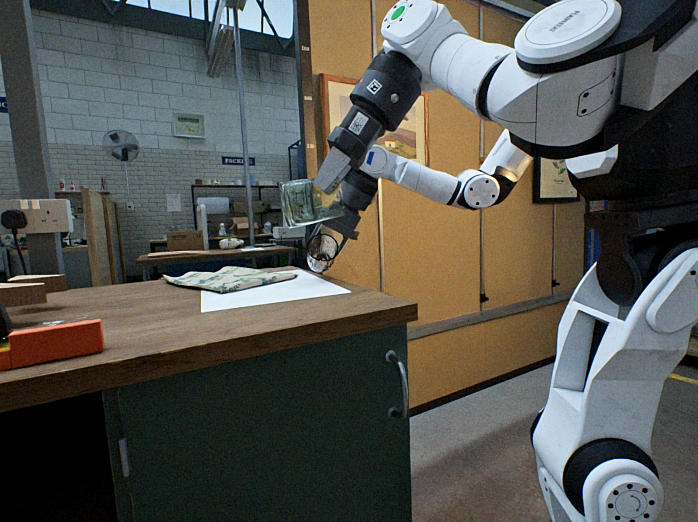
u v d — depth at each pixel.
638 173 0.483
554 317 1.827
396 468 0.653
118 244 5.492
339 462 0.592
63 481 0.712
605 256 0.587
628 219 0.520
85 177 5.337
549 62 0.288
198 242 3.958
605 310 0.647
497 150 0.792
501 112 0.351
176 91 5.834
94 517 0.618
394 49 0.495
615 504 0.510
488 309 1.574
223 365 0.489
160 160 5.794
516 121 0.348
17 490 0.693
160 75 5.708
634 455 0.531
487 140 1.497
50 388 0.379
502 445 1.565
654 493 0.506
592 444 0.547
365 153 0.511
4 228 0.858
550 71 0.294
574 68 0.287
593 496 0.521
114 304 0.718
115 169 5.509
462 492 1.309
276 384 0.528
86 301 0.763
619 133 0.329
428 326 1.409
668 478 1.332
